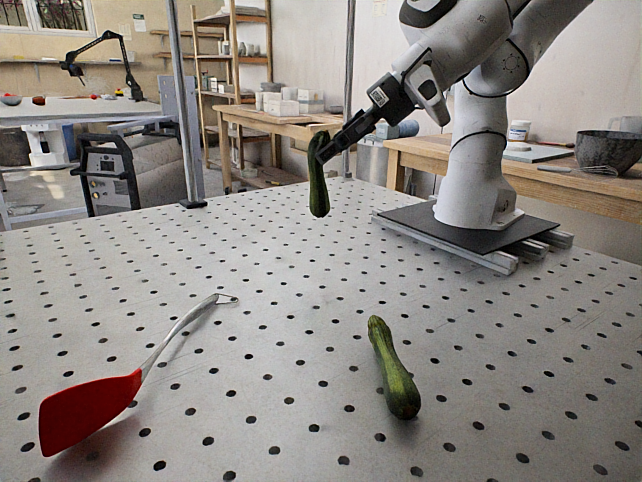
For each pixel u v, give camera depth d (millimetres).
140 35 6111
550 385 535
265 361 570
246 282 776
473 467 425
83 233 988
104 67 5988
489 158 899
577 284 785
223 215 1118
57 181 4740
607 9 1980
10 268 818
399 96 658
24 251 891
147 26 6124
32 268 819
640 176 1610
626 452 446
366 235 999
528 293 751
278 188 1371
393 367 511
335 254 896
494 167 912
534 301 726
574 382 541
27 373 545
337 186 1402
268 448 442
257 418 478
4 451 437
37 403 498
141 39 6133
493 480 415
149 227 1030
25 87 5573
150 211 1141
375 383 533
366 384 531
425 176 3058
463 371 557
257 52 4603
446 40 630
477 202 929
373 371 554
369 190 1362
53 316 666
